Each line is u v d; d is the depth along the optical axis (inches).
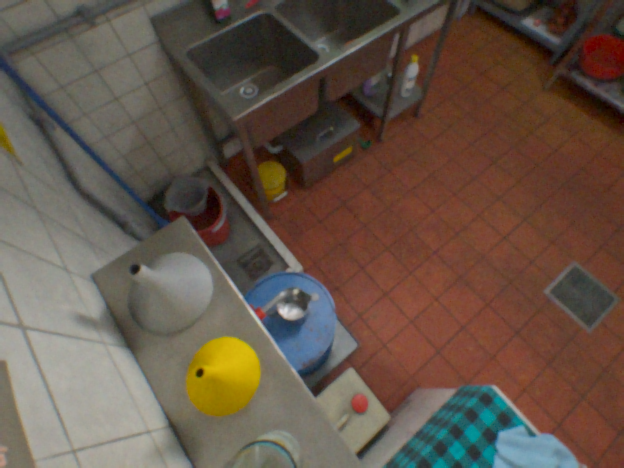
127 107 63.05
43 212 24.63
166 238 25.77
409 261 77.82
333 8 70.62
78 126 59.84
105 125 62.84
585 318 71.69
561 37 101.10
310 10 67.38
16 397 11.90
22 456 10.58
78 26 49.51
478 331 71.01
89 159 55.54
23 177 25.61
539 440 33.52
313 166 79.91
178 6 55.81
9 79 42.49
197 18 58.92
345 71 61.82
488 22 112.50
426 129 93.97
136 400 18.94
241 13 60.82
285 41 62.06
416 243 79.66
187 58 56.12
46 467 11.13
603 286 74.45
